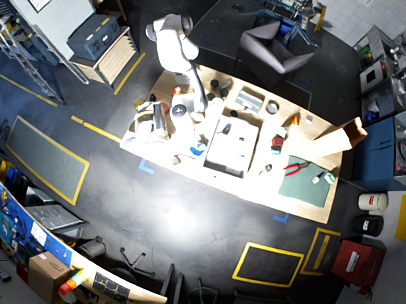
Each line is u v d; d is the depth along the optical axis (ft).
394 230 4.937
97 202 5.639
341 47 9.772
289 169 4.009
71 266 2.936
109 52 5.555
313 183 4.027
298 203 3.868
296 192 3.913
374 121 6.666
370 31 7.669
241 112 4.163
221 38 8.119
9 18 3.525
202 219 6.128
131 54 6.690
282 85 7.920
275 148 4.084
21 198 4.455
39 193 4.681
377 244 5.477
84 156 5.923
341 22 8.685
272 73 5.765
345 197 7.135
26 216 2.921
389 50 7.060
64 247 3.027
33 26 2.499
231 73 7.653
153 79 7.070
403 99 5.620
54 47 3.785
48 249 2.879
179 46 1.976
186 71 2.167
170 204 6.086
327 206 3.955
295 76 8.202
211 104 4.102
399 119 5.304
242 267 5.872
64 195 5.400
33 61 6.328
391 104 5.637
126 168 6.121
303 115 4.417
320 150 4.174
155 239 5.704
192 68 2.175
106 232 5.436
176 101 2.364
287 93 7.853
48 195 5.204
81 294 2.761
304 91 8.059
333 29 9.590
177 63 2.064
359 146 7.298
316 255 6.336
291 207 3.824
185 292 5.336
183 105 2.249
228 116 4.093
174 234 5.856
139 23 7.769
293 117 4.291
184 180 6.353
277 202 3.807
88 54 4.429
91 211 5.510
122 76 6.909
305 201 3.892
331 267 6.175
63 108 6.157
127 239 5.525
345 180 7.321
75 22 4.037
